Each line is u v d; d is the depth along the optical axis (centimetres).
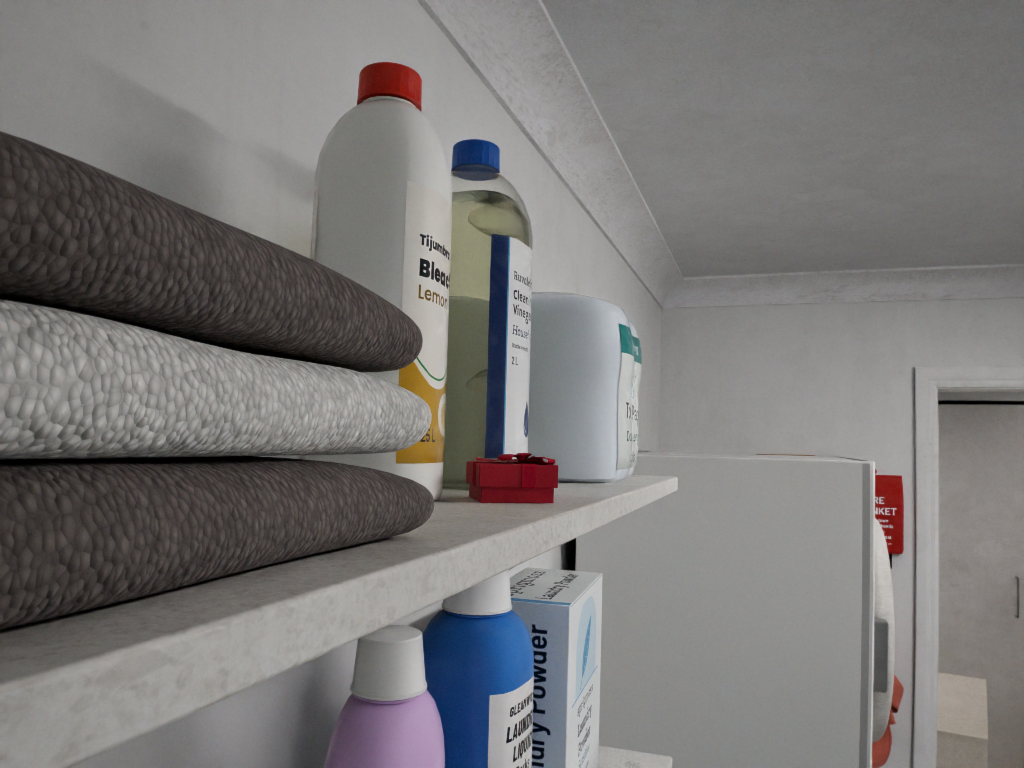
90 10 40.3
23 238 12.4
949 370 225.4
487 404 55.7
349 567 21.8
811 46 101.8
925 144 133.2
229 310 18.4
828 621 117.8
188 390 16.0
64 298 14.5
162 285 15.9
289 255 21.1
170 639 13.7
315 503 21.5
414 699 45.2
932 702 219.9
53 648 12.5
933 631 221.5
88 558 13.7
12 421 12.3
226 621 15.2
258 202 54.7
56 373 12.9
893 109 119.9
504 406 56.4
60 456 14.1
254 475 19.8
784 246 206.4
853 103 118.5
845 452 235.6
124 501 14.8
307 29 60.3
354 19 67.3
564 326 70.9
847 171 148.3
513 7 92.3
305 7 60.0
